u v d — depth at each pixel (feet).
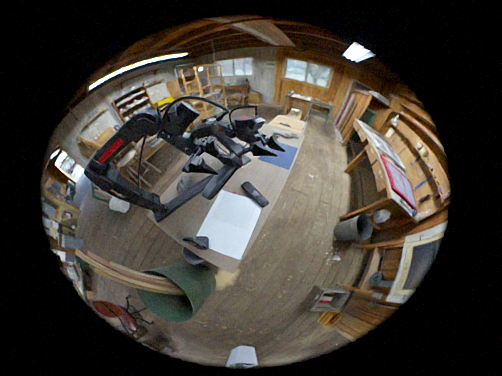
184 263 2.856
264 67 6.266
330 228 3.853
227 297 2.694
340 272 2.820
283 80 7.226
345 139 5.940
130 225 3.979
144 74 3.464
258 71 6.989
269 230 3.988
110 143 0.443
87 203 4.542
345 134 6.423
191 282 1.899
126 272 1.220
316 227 3.933
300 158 5.769
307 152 6.036
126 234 3.719
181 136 0.764
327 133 7.457
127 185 0.914
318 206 4.371
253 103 10.648
